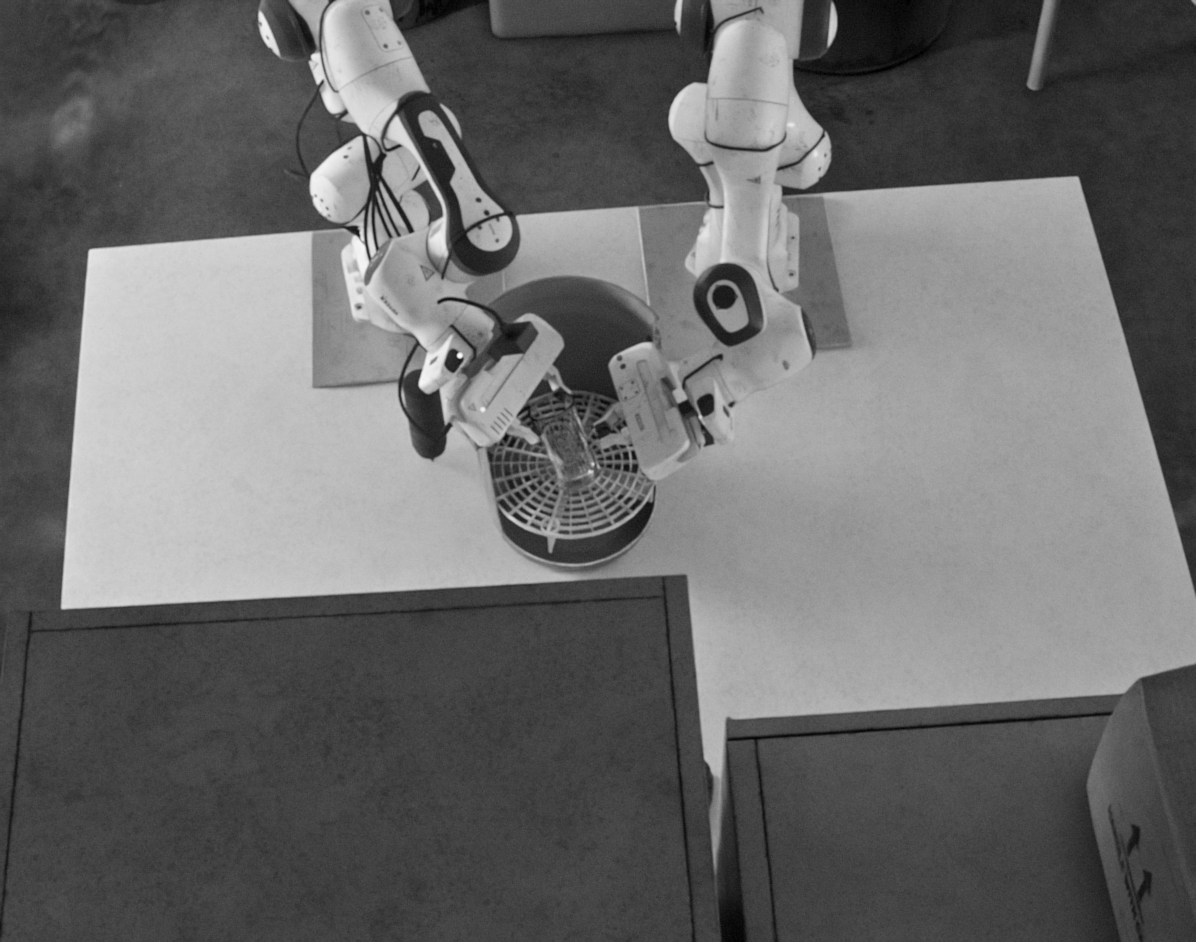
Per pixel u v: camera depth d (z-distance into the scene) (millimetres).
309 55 2746
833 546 3066
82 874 1666
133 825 1690
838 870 1949
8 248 4528
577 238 3413
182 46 4869
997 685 2928
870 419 3194
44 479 4177
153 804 1700
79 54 4865
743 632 2988
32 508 4138
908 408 3204
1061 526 3075
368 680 1762
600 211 3445
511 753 1720
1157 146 4615
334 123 2983
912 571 3038
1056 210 3424
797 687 2936
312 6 2729
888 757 2014
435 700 1749
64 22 4930
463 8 4913
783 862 1955
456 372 2667
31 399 4292
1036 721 2032
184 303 3358
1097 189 4546
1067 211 3422
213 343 3310
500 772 1710
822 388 3229
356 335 3298
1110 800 1884
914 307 3315
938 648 2965
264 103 4754
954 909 1923
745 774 2008
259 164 4647
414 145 2637
